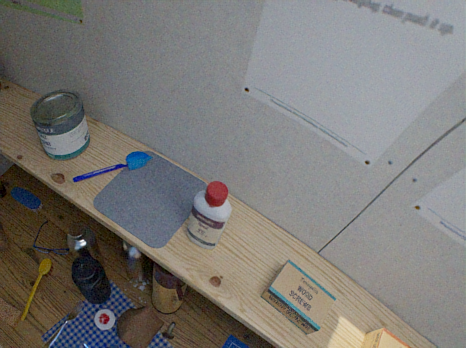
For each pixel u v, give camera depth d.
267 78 0.336
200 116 0.472
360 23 0.219
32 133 0.653
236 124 0.438
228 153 0.502
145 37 0.393
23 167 0.626
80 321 0.972
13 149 0.635
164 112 0.517
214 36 0.329
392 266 0.421
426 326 0.451
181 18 0.331
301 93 0.321
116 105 0.582
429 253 0.349
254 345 0.944
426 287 0.394
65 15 0.432
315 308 0.452
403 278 0.419
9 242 1.081
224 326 0.969
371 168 0.331
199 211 0.449
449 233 0.307
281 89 0.336
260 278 0.519
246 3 0.267
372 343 0.437
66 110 0.526
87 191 0.586
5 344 0.939
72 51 0.509
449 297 0.373
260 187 0.516
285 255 0.536
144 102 0.526
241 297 0.507
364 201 0.378
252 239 0.548
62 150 0.583
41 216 1.121
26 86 0.726
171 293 0.773
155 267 0.691
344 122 0.311
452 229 0.301
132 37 0.406
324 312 0.450
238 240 0.547
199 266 0.528
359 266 0.482
